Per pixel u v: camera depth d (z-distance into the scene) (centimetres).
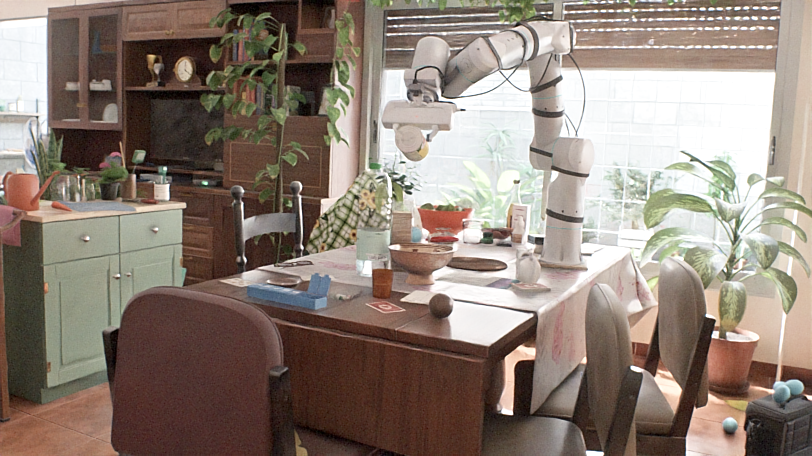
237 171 473.7
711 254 328.3
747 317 371.4
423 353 150.4
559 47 220.6
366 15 457.2
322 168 442.7
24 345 292.3
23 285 288.5
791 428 260.6
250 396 132.5
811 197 352.2
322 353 162.4
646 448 189.5
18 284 290.1
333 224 401.6
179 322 140.9
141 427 145.0
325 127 438.8
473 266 230.8
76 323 298.7
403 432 154.6
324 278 175.2
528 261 211.5
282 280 193.3
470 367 145.7
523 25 213.7
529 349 403.0
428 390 150.7
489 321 166.0
